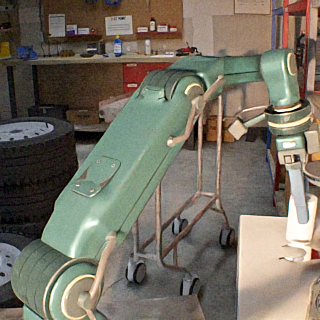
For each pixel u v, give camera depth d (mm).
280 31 4026
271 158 3337
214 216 2642
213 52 4234
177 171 3438
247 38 4118
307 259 565
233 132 605
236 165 3544
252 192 2987
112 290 1919
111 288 1934
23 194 2064
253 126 4409
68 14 4366
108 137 417
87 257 359
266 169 3433
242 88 4299
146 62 3772
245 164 3563
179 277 2014
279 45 4075
